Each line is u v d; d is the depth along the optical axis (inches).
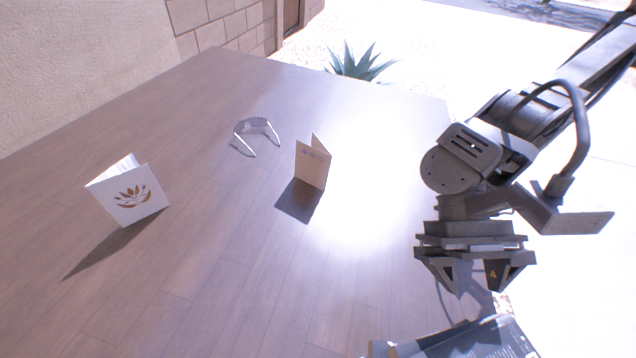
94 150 27.64
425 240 12.06
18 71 34.11
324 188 27.01
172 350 16.10
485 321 12.73
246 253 21.29
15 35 32.90
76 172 25.23
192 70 43.79
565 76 11.87
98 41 42.87
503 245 11.02
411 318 19.16
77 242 20.28
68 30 38.34
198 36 71.10
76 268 18.89
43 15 35.07
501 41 197.55
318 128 35.73
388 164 31.87
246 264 20.62
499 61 159.29
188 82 40.66
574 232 6.80
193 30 68.89
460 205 11.43
